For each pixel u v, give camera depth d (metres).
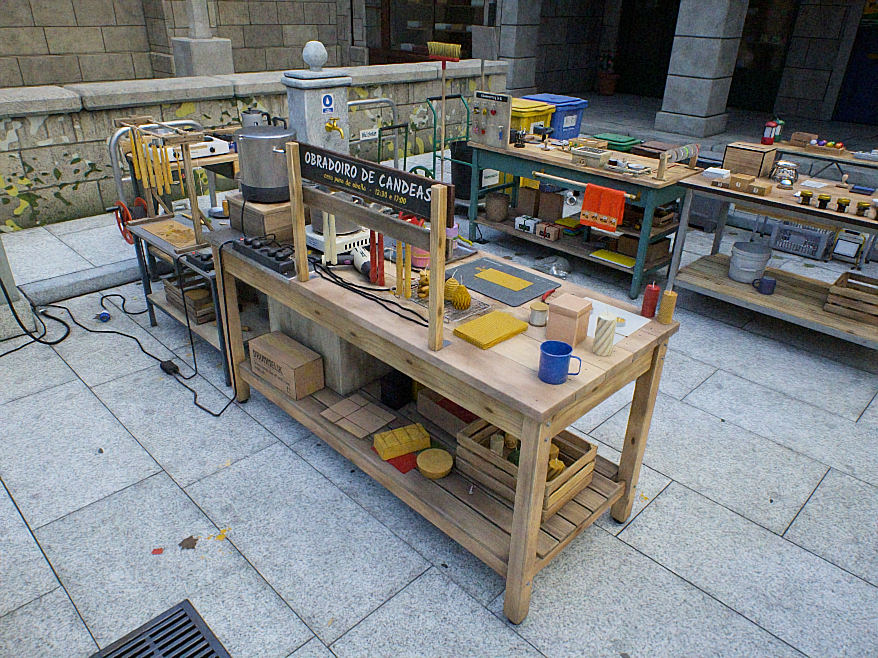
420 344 1.904
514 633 2.023
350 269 2.406
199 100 5.514
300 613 2.067
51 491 2.531
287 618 2.049
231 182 6.013
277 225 2.612
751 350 3.719
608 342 1.849
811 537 2.423
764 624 2.077
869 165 4.586
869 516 2.531
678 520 2.483
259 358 2.832
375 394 2.782
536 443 1.693
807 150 4.892
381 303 2.134
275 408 3.074
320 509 2.484
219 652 1.937
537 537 1.894
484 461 2.238
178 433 2.883
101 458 2.716
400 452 2.406
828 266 4.954
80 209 5.161
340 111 4.746
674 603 2.140
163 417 2.988
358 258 2.349
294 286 2.296
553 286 2.302
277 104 6.072
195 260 2.987
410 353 1.998
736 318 4.091
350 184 1.954
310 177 2.095
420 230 1.793
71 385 3.203
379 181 1.852
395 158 6.446
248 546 2.310
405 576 2.209
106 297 4.119
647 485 2.658
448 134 7.828
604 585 2.198
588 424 3.027
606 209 4.125
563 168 4.383
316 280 2.305
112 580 2.162
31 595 2.099
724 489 2.648
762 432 3.008
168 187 3.152
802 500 2.601
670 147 5.699
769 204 3.447
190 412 3.029
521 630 2.033
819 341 3.842
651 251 4.376
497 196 5.171
